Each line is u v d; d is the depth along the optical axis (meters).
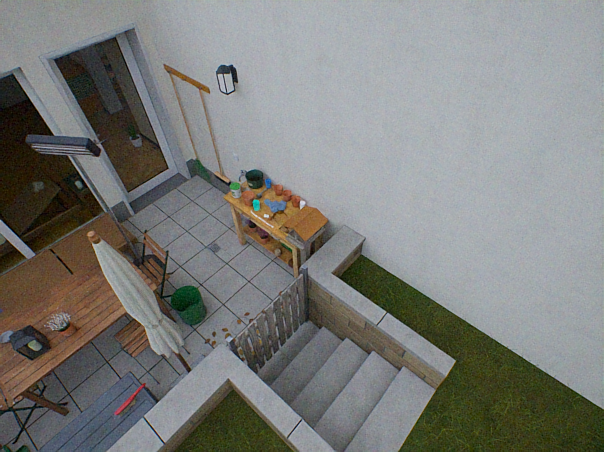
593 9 1.549
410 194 2.858
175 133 4.896
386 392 2.967
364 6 2.197
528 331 2.902
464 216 2.635
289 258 4.286
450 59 2.046
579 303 2.439
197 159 5.138
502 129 2.085
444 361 2.818
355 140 2.906
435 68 2.132
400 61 2.250
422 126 2.420
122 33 4.033
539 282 2.549
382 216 3.245
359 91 2.593
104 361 3.777
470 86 2.060
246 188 4.126
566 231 2.198
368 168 2.998
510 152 2.134
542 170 2.075
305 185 3.771
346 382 3.311
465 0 1.831
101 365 3.751
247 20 2.916
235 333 3.942
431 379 2.934
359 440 2.755
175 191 5.347
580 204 2.050
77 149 2.923
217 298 4.216
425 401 2.920
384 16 2.151
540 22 1.688
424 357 2.840
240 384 2.733
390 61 2.295
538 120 1.934
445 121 2.289
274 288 4.287
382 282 3.618
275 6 2.645
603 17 1.543
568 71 1.727
